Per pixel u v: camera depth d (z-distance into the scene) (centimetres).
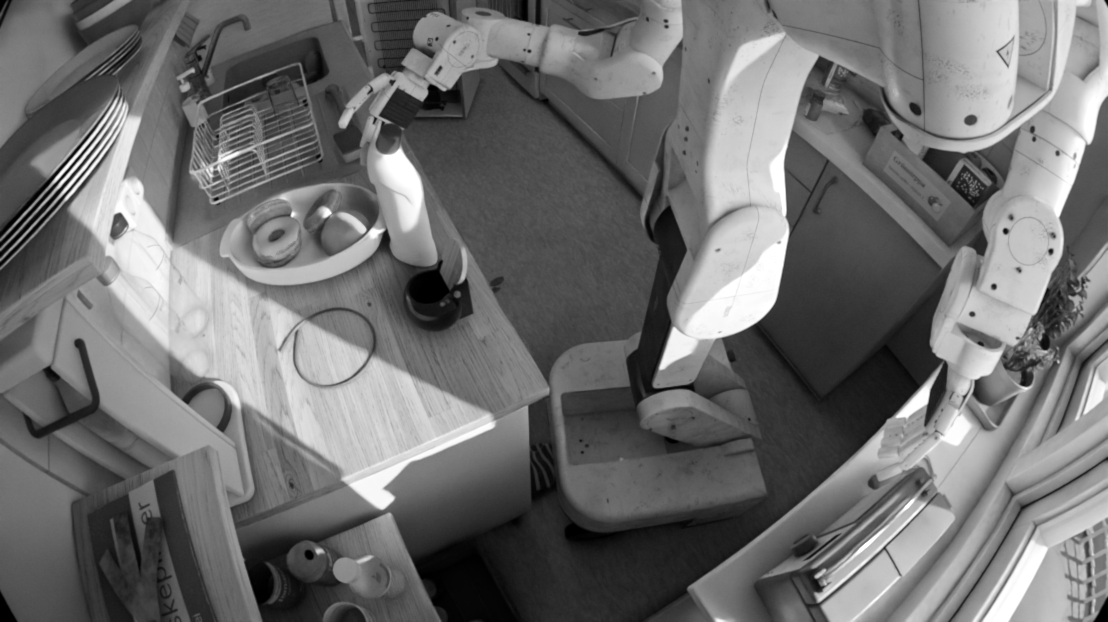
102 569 27.5
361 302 80.0
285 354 73.2
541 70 79.8
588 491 113.0
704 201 52.7
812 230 138.3
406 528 93.2
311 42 150.5
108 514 31.4
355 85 124.2
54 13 39.9
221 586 30.4
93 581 27.1
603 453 135.2
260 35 145.7
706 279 58.5
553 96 257.6
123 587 26.6
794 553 43.3
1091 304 56.1
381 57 236.7
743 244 53.8
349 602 64.6
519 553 136.6
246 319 76.8
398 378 72.0
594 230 216.8
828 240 133.8
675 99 172.8
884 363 179.9
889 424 54.8
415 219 75.6
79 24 40.3
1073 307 54.8
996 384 55.4
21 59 32.0
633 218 222.5
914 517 39.7
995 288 33.6
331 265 78.4
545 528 141.7
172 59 110.3
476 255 205.7
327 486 61.4
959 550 42.8
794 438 160.6
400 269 84.5
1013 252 31.3
